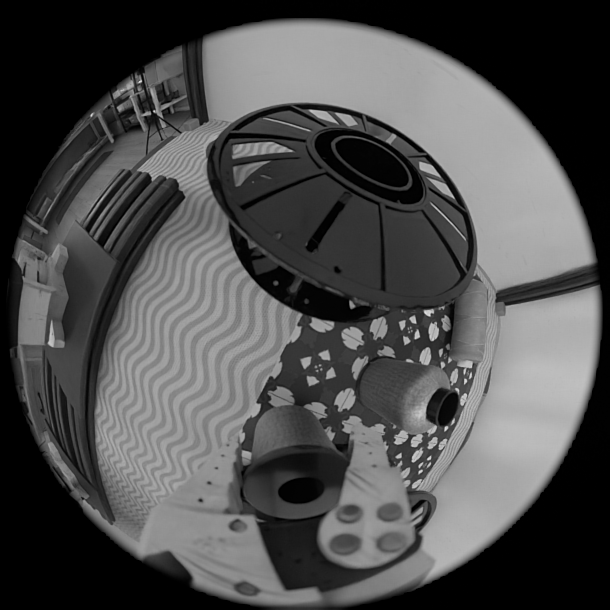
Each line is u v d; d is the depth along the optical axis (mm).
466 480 105
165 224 124
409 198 105
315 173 71
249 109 127
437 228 82
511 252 131
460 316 145
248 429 118
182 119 869
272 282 130
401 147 95
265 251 62
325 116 129
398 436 139
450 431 153
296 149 74
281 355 130
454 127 63
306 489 60
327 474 55
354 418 134
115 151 666
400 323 151
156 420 104
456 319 151
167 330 117
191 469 102
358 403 136
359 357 140
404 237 77
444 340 161
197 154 137
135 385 104
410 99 61
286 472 52
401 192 84
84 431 57
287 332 134
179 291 122
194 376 117
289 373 129
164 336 116
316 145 89
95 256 75
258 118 75
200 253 128
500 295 191
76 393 56
